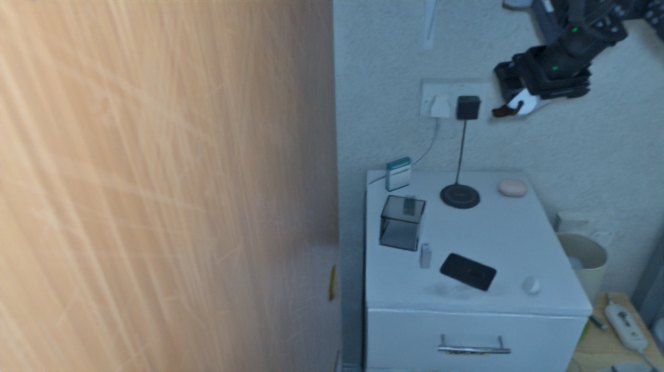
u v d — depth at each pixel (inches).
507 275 35.10
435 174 46.33
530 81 26.42
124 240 5.31
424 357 36.57
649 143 44.48
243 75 8.60
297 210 13.80
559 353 35.17
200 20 6.75
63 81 4.22
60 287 4.37
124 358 5.50
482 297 33.44
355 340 64.51
